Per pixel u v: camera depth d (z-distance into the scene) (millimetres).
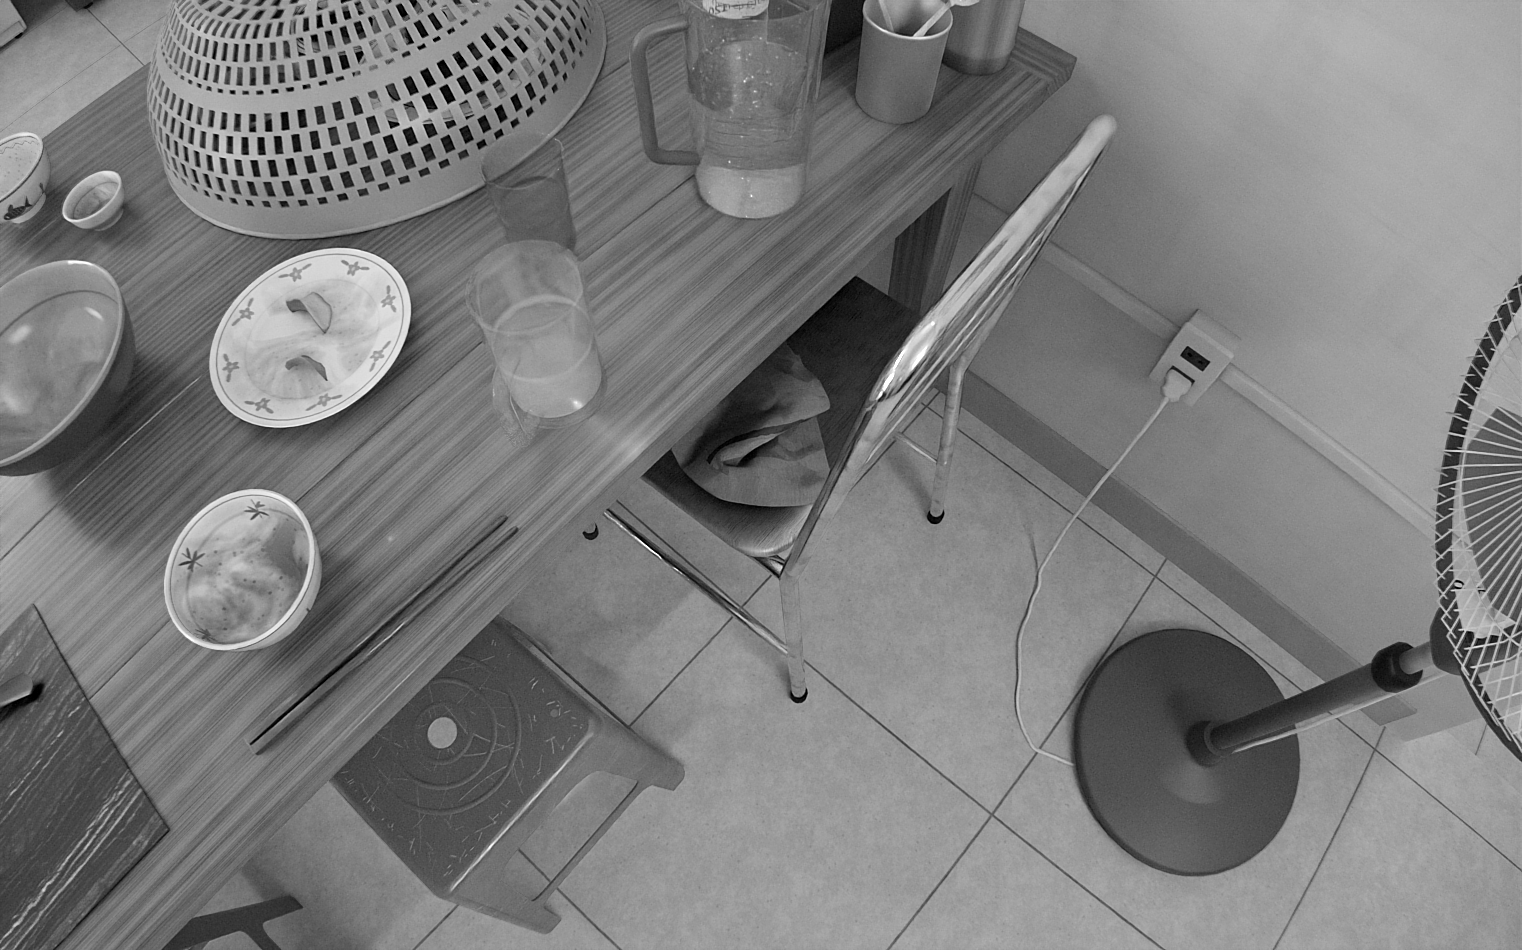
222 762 513
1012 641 1338
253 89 638
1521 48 552
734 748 1252
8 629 541
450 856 762
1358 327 866
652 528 1412
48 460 548
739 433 941
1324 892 1147
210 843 488
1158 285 1044
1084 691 1287
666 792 1219
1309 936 1117
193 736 520
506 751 812
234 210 703
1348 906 1135
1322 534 1115
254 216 704
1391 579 1066
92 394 549
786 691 1294
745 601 1359
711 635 1332
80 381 632
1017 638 1341
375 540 593
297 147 780
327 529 595
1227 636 1346
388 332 656
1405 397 875
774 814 1209
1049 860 1182
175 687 535
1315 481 1063
